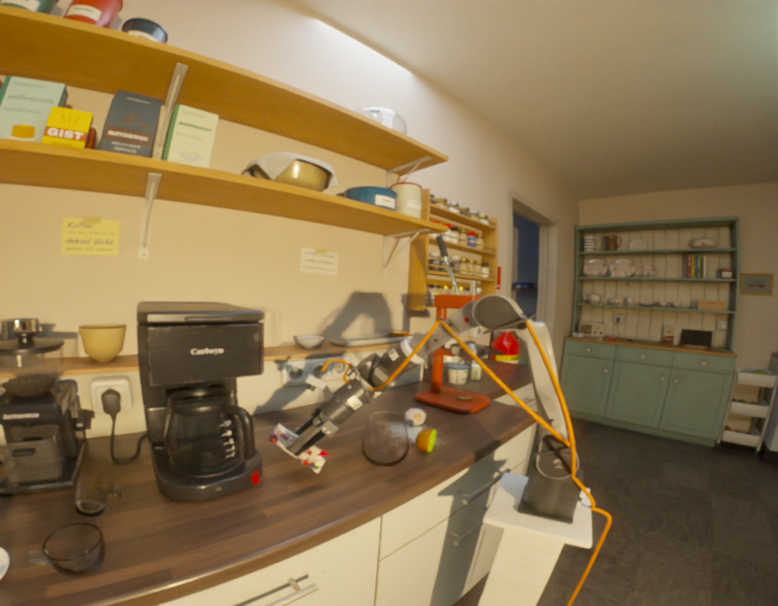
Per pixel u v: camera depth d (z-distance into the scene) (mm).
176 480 384
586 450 1957
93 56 419
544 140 1801
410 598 544
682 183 2038
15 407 319
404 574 514
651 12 658
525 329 439
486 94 1385
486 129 1651
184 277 751
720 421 1677
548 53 1006
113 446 478
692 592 650
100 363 559
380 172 1150
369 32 992
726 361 1695
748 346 1810
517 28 894
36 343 369
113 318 643
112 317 642
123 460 450
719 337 1980
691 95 1028
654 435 2070
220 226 799
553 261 2471
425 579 572
